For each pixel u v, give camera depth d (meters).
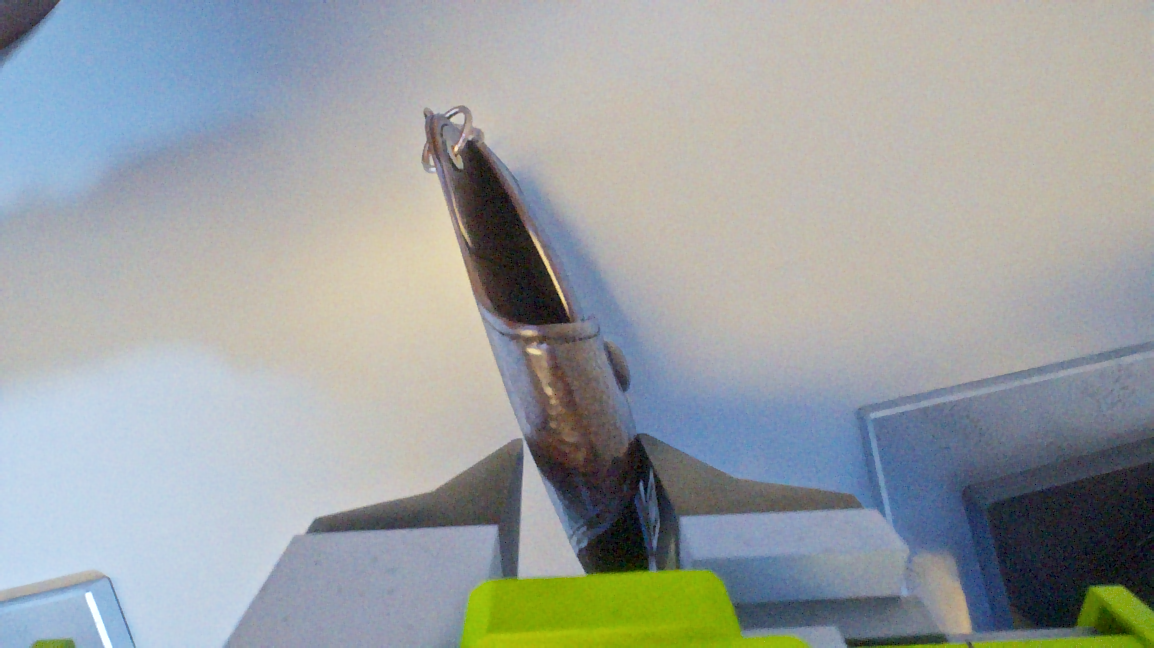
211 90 0.236
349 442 0.253
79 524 0.267
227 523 0.262
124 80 0.238
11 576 0.273
